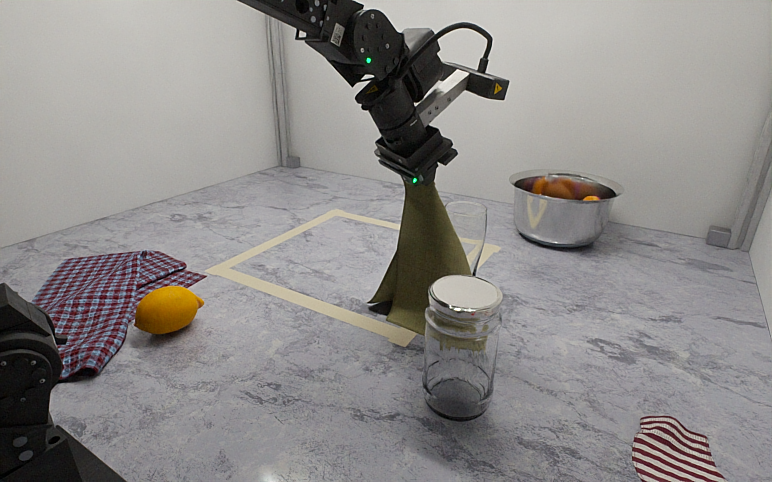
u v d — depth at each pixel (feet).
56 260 3.202
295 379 2.079
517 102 3.991
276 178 5.129
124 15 3.774
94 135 3.774
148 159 4.213
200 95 4.529
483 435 1.785
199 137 4.620
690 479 1.595
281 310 2.612
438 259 2.312
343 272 3.043
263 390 2.013
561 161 3.959
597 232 3.307
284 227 3.778
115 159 3.959
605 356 2.235
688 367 2.160
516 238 3.575
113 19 3.709
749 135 3.220
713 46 3.164
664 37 3.292
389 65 1.749
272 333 2.406
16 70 3.243
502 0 3.782
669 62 3.325
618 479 1.606
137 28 3.883
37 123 3.417
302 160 5.577
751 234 3.298
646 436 1.736
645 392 2.006
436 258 2.315
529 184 3.791
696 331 2.429
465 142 4.372
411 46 1.830
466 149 4.390
